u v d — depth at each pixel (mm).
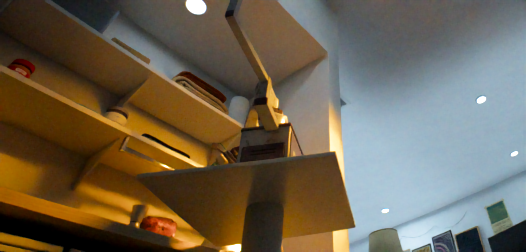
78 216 721
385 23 2872
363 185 4697
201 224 901
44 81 1242
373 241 3067
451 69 3428
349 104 3455
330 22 2520
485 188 5680
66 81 1323
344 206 979
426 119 3914
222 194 811
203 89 1739
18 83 967
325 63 2183
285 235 1051
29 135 1118
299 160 770
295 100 2099
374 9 2755
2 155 1020
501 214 5287
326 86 2032
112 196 1295
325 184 868
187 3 1771
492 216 5334
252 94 2353
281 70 2262
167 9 1782
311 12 2285
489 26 3144
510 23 3175
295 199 895
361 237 6104
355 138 3885
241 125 1850
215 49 2033
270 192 845
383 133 3928
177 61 1961
